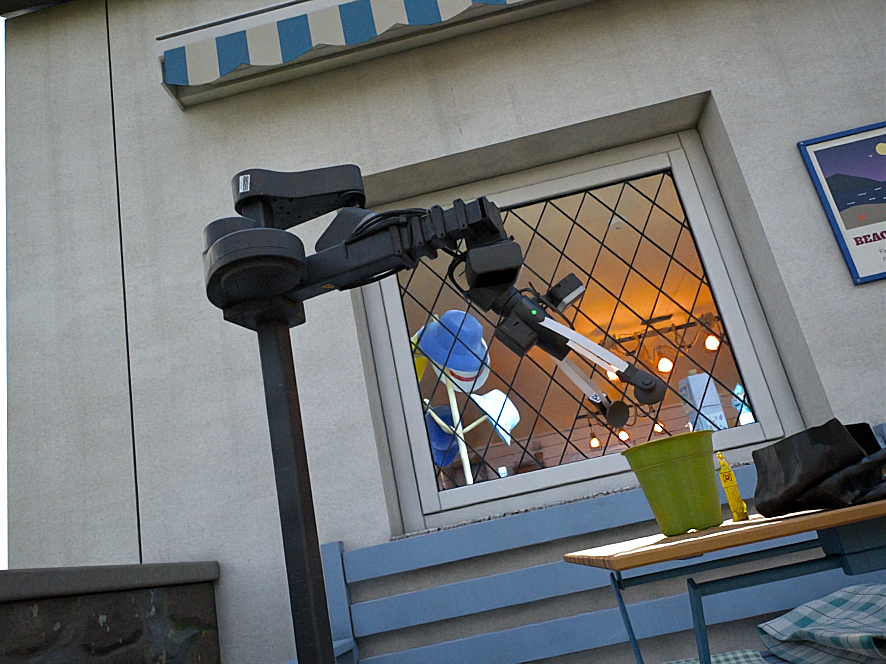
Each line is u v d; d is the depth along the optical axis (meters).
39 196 2.374
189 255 2.235
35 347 2.211
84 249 2.292
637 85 2.206
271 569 1.922
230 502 1.990
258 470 2.006
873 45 2.143
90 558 1.995
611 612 1.721
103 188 2.351
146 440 2.075
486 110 2.250
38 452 2.108
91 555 1.997
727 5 2.248
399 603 1.790
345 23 2.184
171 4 2.542
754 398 2.071
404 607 1.785
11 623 1.175
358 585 1.881
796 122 2.102
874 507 0.583
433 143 2.240
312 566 0.962
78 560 1.997
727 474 0.923
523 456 2.130
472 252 0.944
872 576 1.672
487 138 2.220
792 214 2.022
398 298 2.305
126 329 2.197
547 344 0.971
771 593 1.689
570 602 1.802
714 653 1.728
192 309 2.179
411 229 0.967
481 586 1.776
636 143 2.369
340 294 2.130
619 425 1.037
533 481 2.083
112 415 2.112
